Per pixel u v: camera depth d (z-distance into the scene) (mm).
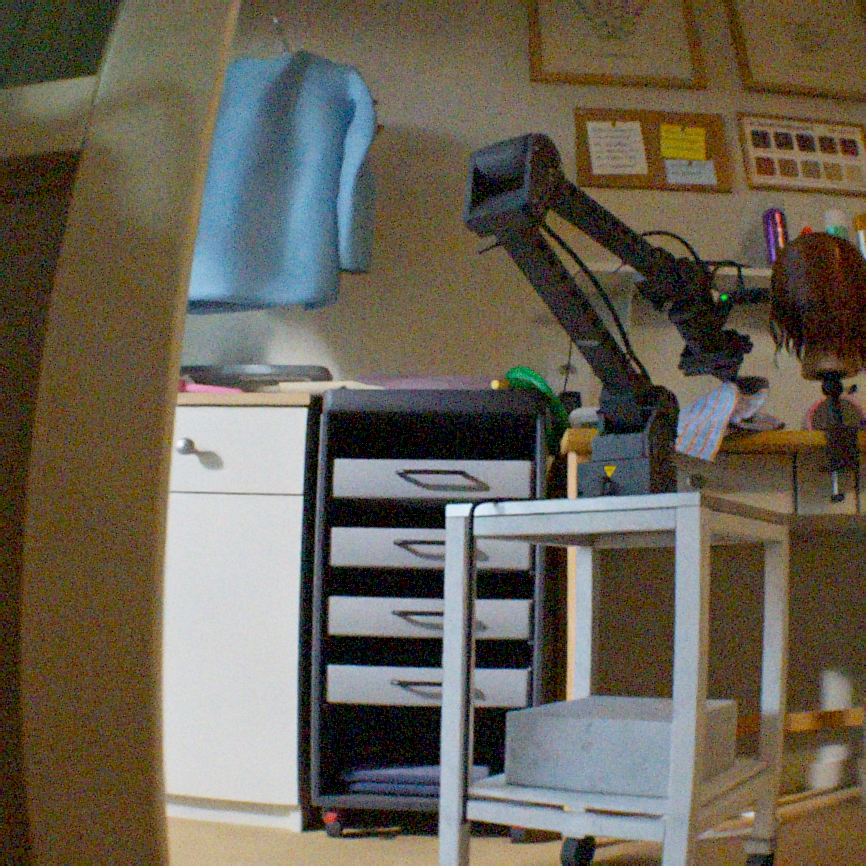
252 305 1741
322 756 1424
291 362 1938
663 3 2101
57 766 486
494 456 1851
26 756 487
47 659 500
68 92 584
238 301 1621
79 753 487
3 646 538
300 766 1459
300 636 1504
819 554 1810
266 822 1454
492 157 1003
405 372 1923
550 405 1553
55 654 501
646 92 2051
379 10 2133
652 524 947
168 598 1505
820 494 1436
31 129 578
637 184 1984
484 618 1449
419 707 1751
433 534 1480
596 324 1112
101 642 501
